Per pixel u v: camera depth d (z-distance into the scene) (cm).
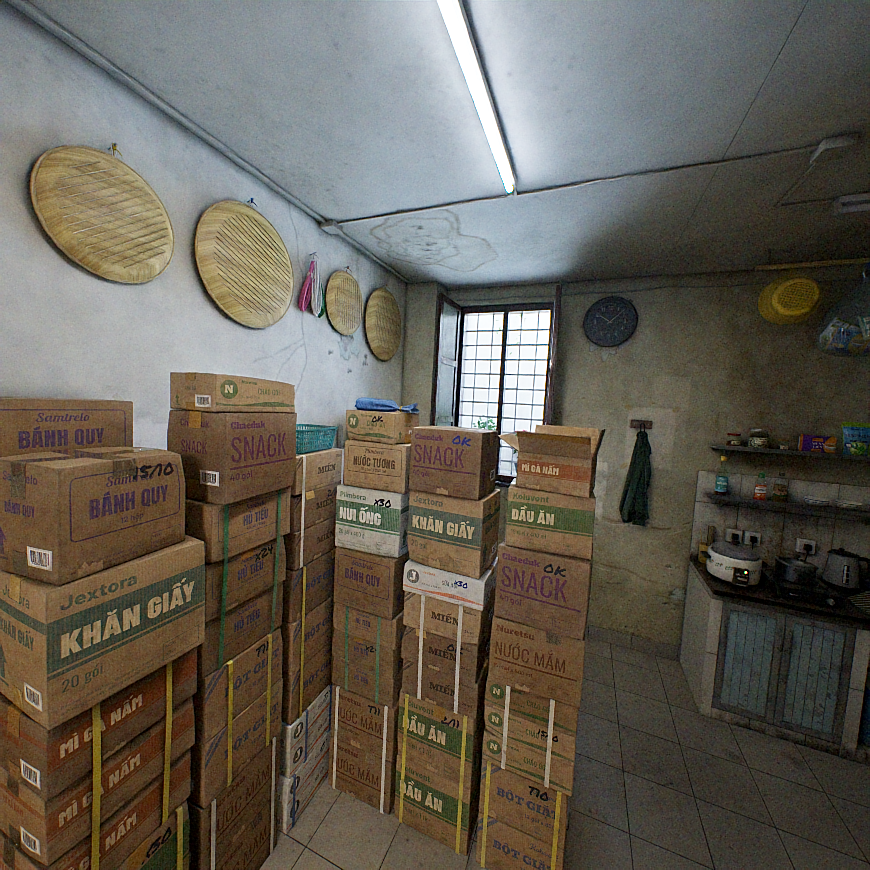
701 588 238.2
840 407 234.0
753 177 153.1
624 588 285.4
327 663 170.7
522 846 139.4
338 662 169.1
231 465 110.2
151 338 136.2
